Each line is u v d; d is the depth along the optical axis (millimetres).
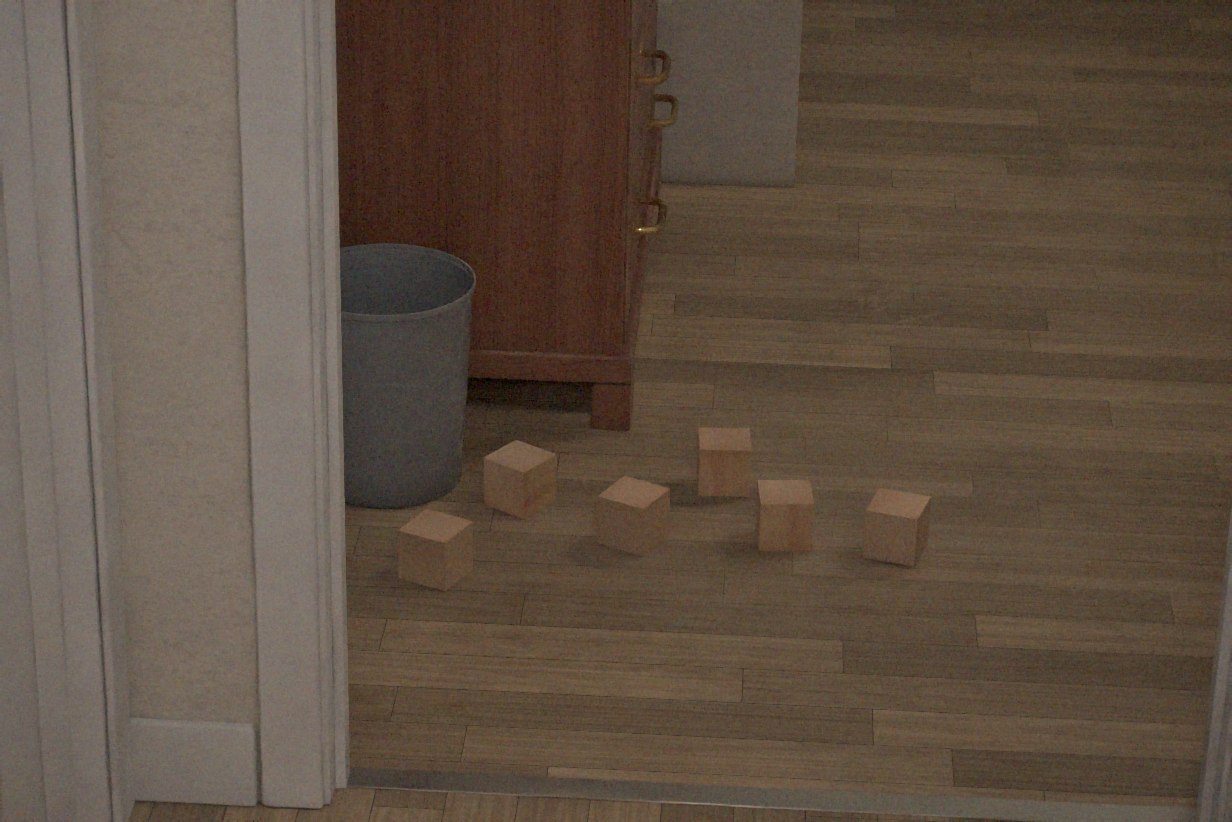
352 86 3643
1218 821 2993
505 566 3490
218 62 2723
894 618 3402
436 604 3409
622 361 3767
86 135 2691
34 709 2924
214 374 2853
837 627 3382
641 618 3391
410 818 3028
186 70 2727
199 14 2705
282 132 2734
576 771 3110
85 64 2674
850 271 4266
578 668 3292
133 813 3026
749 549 3538
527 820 3029
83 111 2675
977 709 3233
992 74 5002
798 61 4456
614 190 3679
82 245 2724
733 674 3287
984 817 3046
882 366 3990
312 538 2907
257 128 2734
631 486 3538
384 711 3206
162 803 3043
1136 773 3128
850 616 3404
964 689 3269
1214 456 3776
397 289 3688
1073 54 5098
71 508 2830
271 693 2981
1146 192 4553
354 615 3384
